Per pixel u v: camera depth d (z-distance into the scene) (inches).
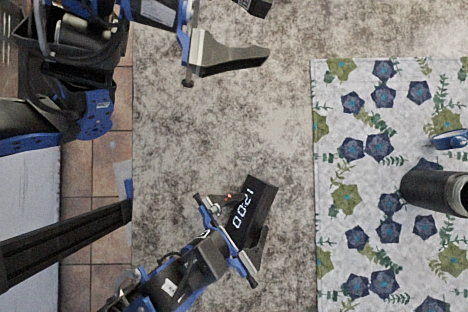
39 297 45.41
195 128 17.24
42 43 7.52
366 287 16.60
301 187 17.06
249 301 16.73
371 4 17.62
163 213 16.99
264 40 17.51
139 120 17.27
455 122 17.08
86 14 8.15
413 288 16.59
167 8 7.73
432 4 17.62
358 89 17.17
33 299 44.10
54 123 11.33
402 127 17.05
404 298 16.57
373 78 17.20
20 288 41.54
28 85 8.34
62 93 10.45
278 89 17.36
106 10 8.07
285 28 17.55
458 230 16.76
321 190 16.88
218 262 8.63
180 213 16.99
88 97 10.58
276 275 16.80
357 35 17.52
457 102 17.14
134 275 9.46
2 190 38.61
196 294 10.12
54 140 11.90
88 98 10.63
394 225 16.78
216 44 8.40
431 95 17.16
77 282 51.64
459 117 17.09
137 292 11.09
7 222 39.36
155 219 16.97
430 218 16.79
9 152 10.46
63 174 52.61
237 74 17.41
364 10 17.60
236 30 17.55
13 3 42.93
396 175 16.92
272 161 17.14
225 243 11.92
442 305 16.54
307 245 16.89
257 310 16.70
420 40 17.50
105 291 51.55
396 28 17.54
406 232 16.76
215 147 17.18
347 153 16.99
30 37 8.01
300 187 17.06
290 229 16.93
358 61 17.26
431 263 16.66
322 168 16.95
